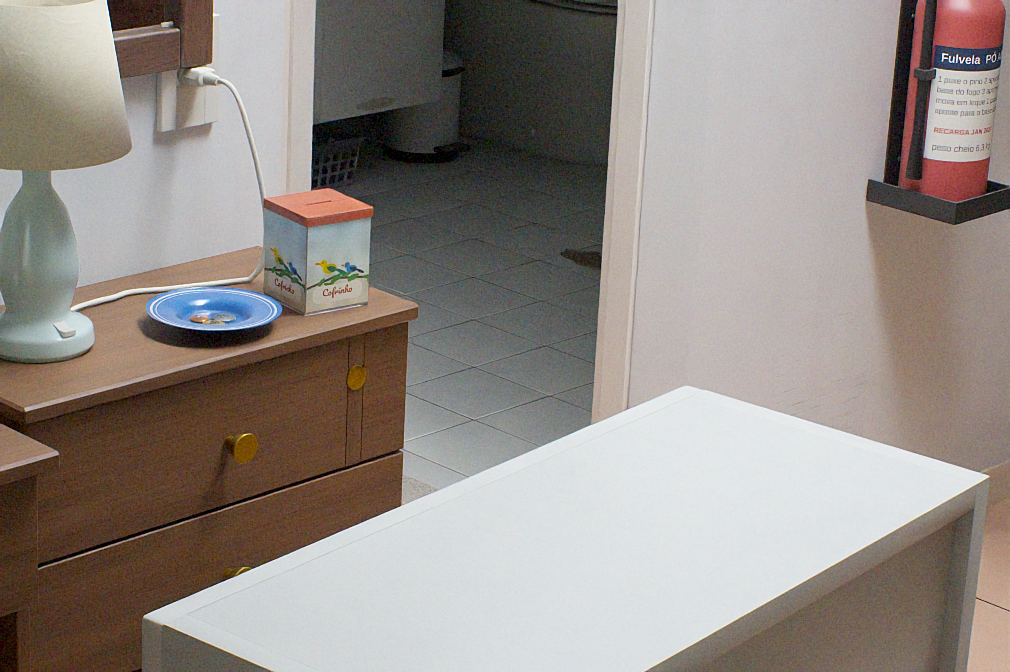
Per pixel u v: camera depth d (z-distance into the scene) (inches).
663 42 138.62
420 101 233.20
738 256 142.85
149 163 107.83
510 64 249.66
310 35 167.34
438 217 228.53
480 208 231.97
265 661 76.40
